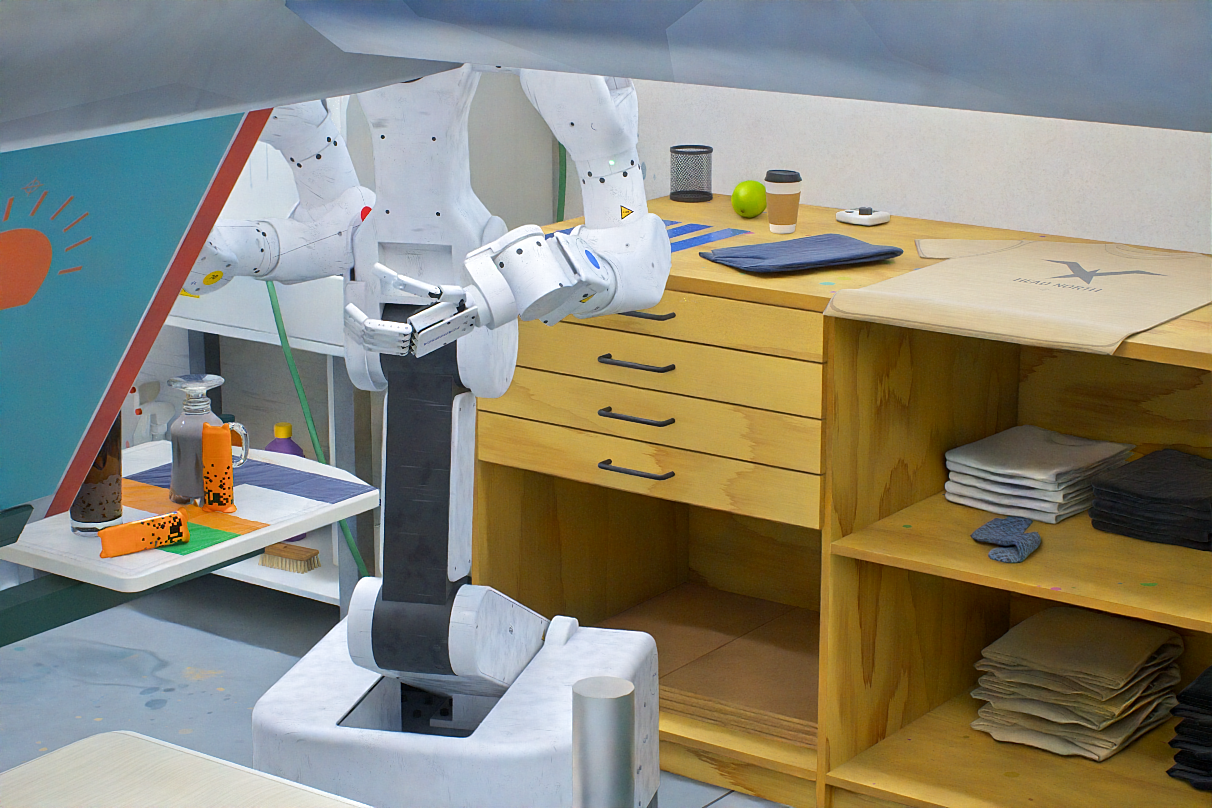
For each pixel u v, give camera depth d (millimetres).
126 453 3336
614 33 94
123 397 2399
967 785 4237
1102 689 4310
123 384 2381
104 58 97
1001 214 4645
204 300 4974
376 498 3167
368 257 3649
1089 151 4517
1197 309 3980
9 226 2061
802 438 4150
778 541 5039
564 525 4815
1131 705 4388
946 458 4385
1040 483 4277
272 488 3181
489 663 3773
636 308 3466
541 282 3178
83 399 2349
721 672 4612
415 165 3581
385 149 3583
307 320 4822
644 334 4305
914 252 4415
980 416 4547
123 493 3162
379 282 3659
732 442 4233
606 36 94
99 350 2306
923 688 4525
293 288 4827
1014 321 3873
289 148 3675
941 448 4446
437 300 3117
